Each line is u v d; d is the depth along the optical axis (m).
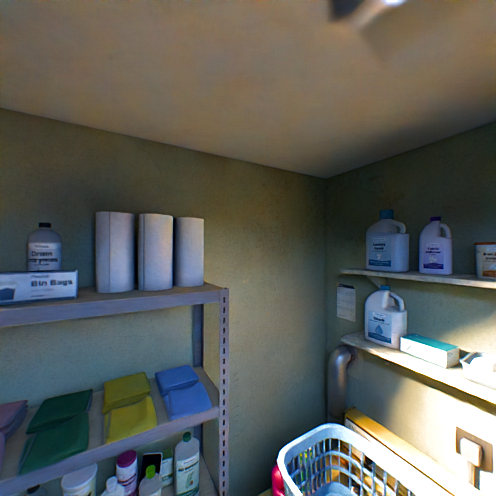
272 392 1.409
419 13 0.183
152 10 0.488
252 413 1.340
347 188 1.478
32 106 0.818
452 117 0.876
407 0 0.180
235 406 1.286
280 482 0.929
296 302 1.501
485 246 0.800
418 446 1.127
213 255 1.220
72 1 0.471
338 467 0.996
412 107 0.816
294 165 1.378
